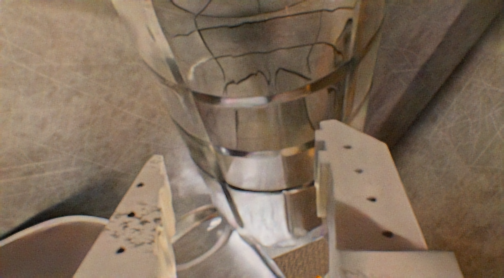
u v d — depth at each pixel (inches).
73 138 7.22
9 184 7.16
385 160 4.07
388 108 13.52
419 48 11.85
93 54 6.31
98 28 6.07
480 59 13.78
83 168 7.85
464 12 11.83
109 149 7.87
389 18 9.98
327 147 4.30
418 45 11.69
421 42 11.67
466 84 14.19
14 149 6.73
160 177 4.15
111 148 7.88
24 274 8.03
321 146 4.48
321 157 4.16
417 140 15.70
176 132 8.58
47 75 6.15
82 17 5.83
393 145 16.15
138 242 3.46
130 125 7.73
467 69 14.11
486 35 13.56
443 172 15.14
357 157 4.13
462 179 14.68
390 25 10.22
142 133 8.05
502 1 12.66
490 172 13.99
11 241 7.89
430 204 15.65
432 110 15.15
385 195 3.64
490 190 14.06
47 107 6.52
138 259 3.31
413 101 14.24
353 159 4.11
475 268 14.75
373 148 4.25
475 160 14.29
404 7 10.01
